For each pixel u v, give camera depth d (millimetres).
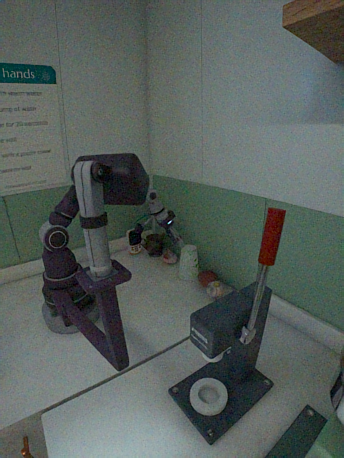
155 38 804
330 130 425
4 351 501
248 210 652
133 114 931
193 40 656
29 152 738
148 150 1022
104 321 318
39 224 827
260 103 539
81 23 705
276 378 445
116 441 337
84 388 429
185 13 650
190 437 345
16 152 713
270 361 488
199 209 828
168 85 811
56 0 638
